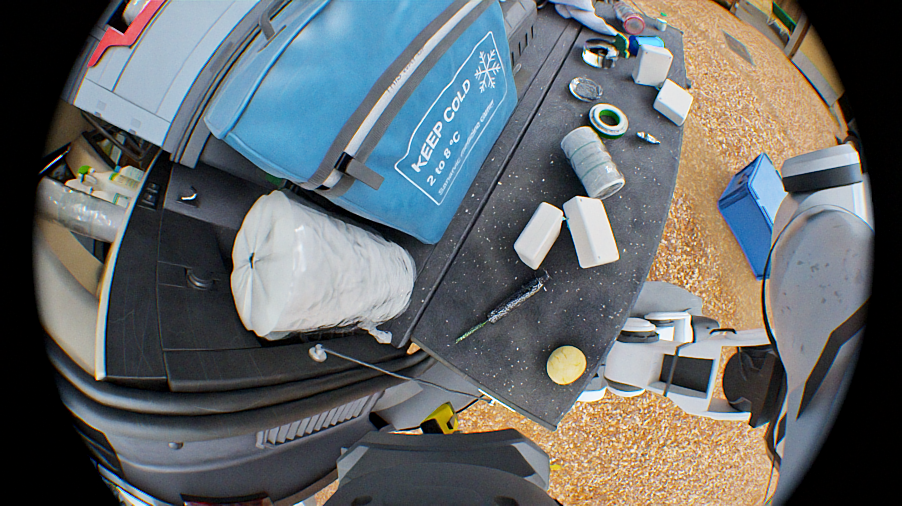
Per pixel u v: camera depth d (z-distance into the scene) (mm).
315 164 155
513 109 412
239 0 136
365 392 275
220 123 105
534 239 266
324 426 298
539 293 339
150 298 109
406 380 362
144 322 86
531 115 405
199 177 447
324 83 124
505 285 357
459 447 97
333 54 118
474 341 355
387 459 82
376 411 467
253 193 697
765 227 490
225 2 119
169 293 138
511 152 407
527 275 350
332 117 146
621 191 322
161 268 147
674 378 333
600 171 282
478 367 344
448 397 434
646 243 295
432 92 221
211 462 113
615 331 289
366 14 117
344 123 159
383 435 110
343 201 209
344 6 101
